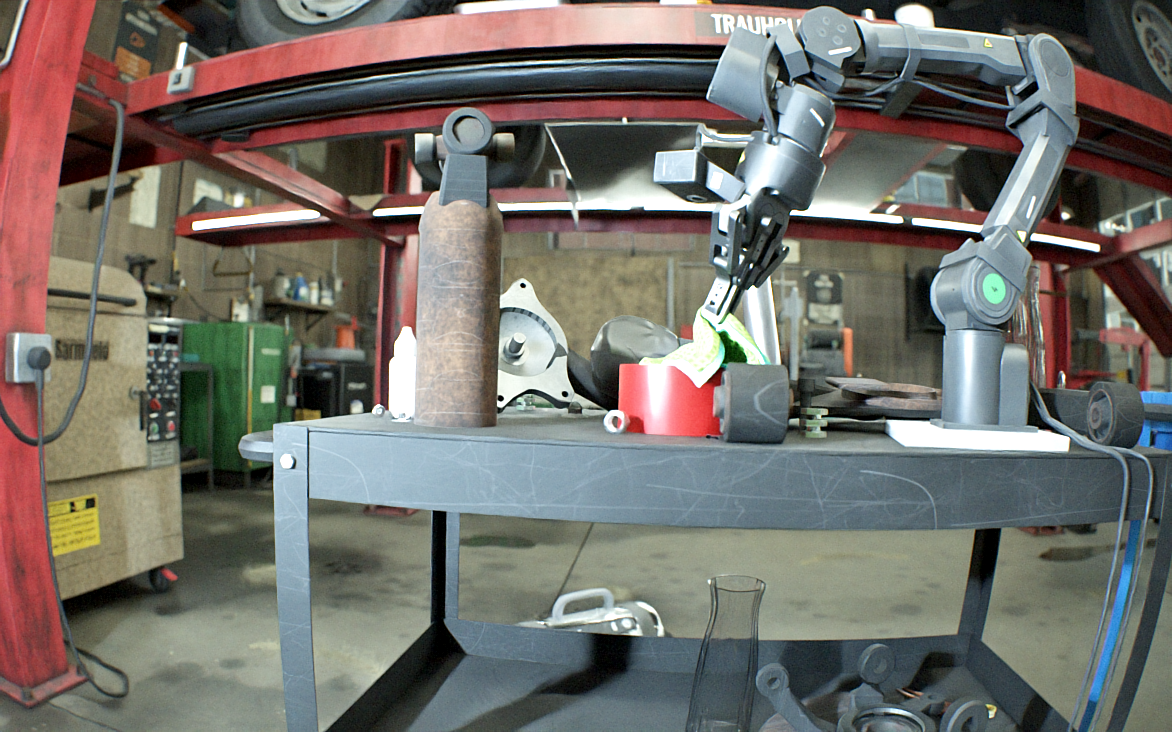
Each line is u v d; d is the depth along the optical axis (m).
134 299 2.098
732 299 0.582
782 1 1.850
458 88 1.750
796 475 0.469
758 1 1.870
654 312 4.599
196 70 1.694
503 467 0.521
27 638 1.417
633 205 2.998
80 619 1.991
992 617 2.053
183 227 3.677
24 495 1.457
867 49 0.501
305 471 0.559
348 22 1.765
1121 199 4.950
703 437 0.556
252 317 5.093
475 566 3.114
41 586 1.494
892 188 2.295
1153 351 4.532
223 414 4.737
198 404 4.792
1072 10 1.524
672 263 4.540
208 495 4.428
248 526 3.639
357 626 2.276
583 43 1.438
